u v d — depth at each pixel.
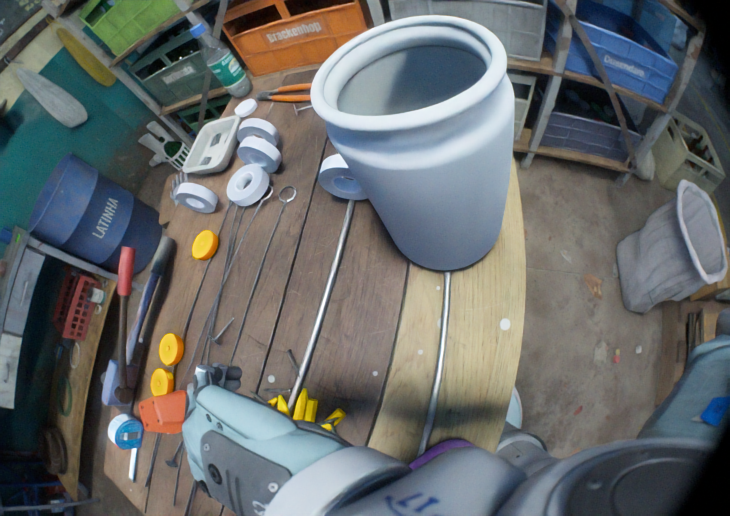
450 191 0.144
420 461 0.187
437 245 0.212
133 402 0.382
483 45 0.106
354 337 0.294
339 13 0.653
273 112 0.519
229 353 0.351
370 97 0.217
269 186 0.422
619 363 0.439
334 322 0.311
